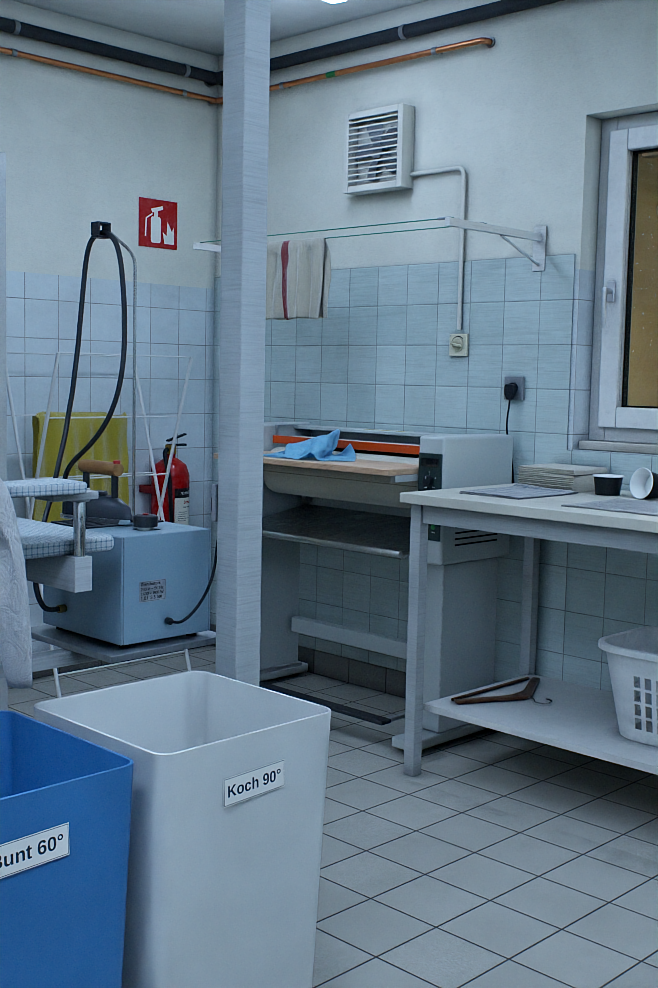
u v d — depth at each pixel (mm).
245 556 2512
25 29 4395
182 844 1926
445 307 4323
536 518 3248
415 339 4430
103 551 2491
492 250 4170
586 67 3870
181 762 1905
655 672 3238
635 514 3136
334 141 4679
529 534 3314
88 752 1939
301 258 4383
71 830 1765
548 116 3981
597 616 3938
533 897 2821
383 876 2921
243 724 2336
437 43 4295
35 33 4427
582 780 3658
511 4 3976
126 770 1827
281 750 2066
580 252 3921
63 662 2508
